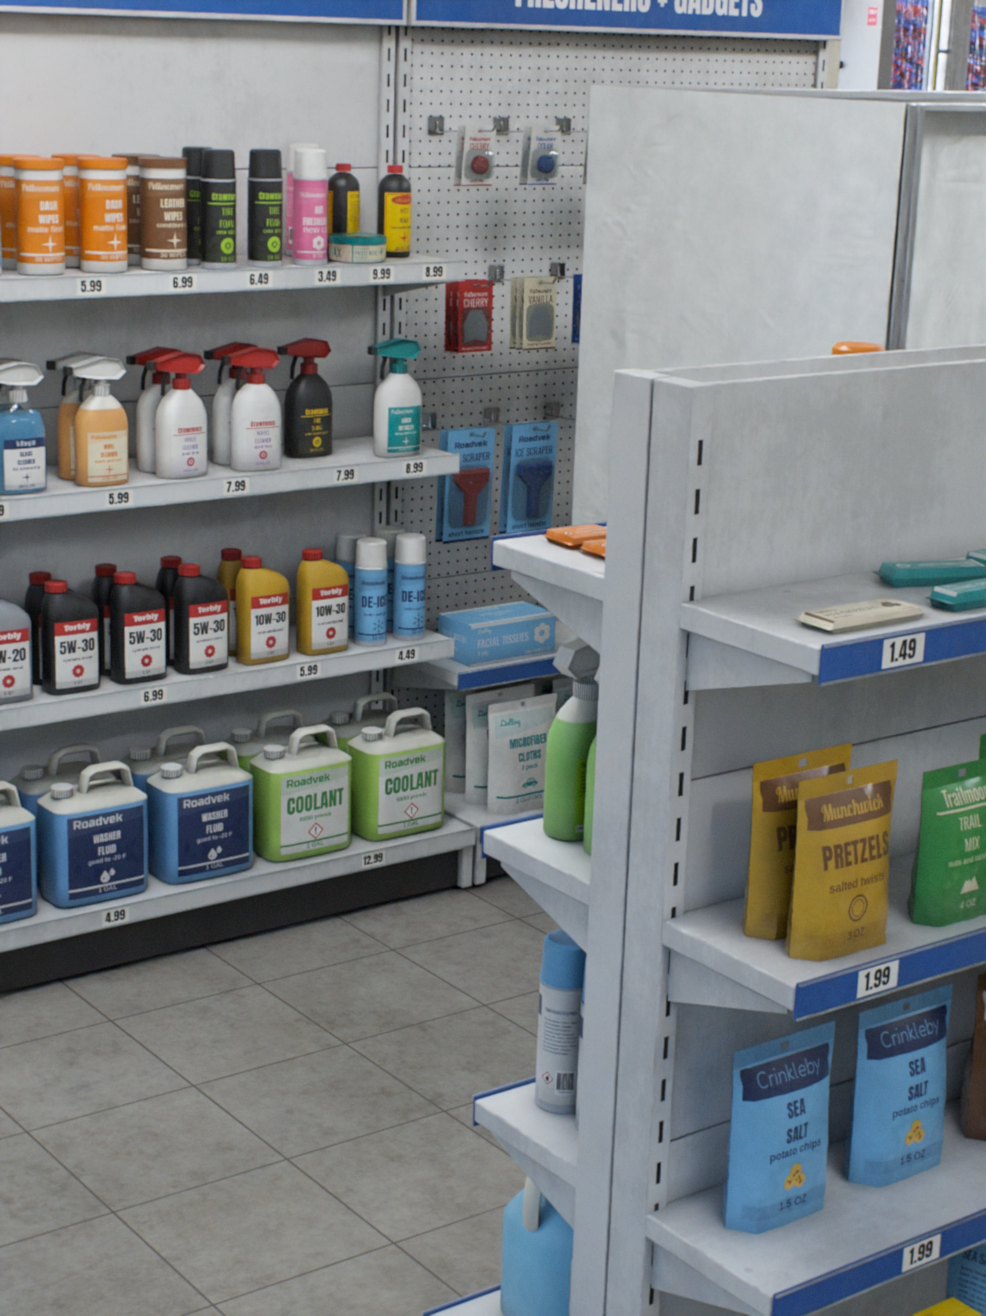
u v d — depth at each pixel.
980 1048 2.617
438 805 4.610
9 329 4.160
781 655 2.156
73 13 4.035
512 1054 3.938
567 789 2.563
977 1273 2.717
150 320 4.327
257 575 4.332
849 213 3.743
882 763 2.289
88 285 3.933
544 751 4.749
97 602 4.235
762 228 3.919
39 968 4.130
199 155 4.127
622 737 2.373
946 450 2.462
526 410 4.923
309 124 4.432
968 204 4.934
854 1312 2.735
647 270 4.185
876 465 2.402
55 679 4.125
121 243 3.993
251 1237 3.315
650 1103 2.420
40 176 3.872
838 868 2.251
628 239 4.210
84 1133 3.609
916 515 2.459
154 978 4.203
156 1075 3.816
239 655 4.379
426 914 4.550
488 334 4.613
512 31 4.664
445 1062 3.899
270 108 4.372
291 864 4.409
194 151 4.125
